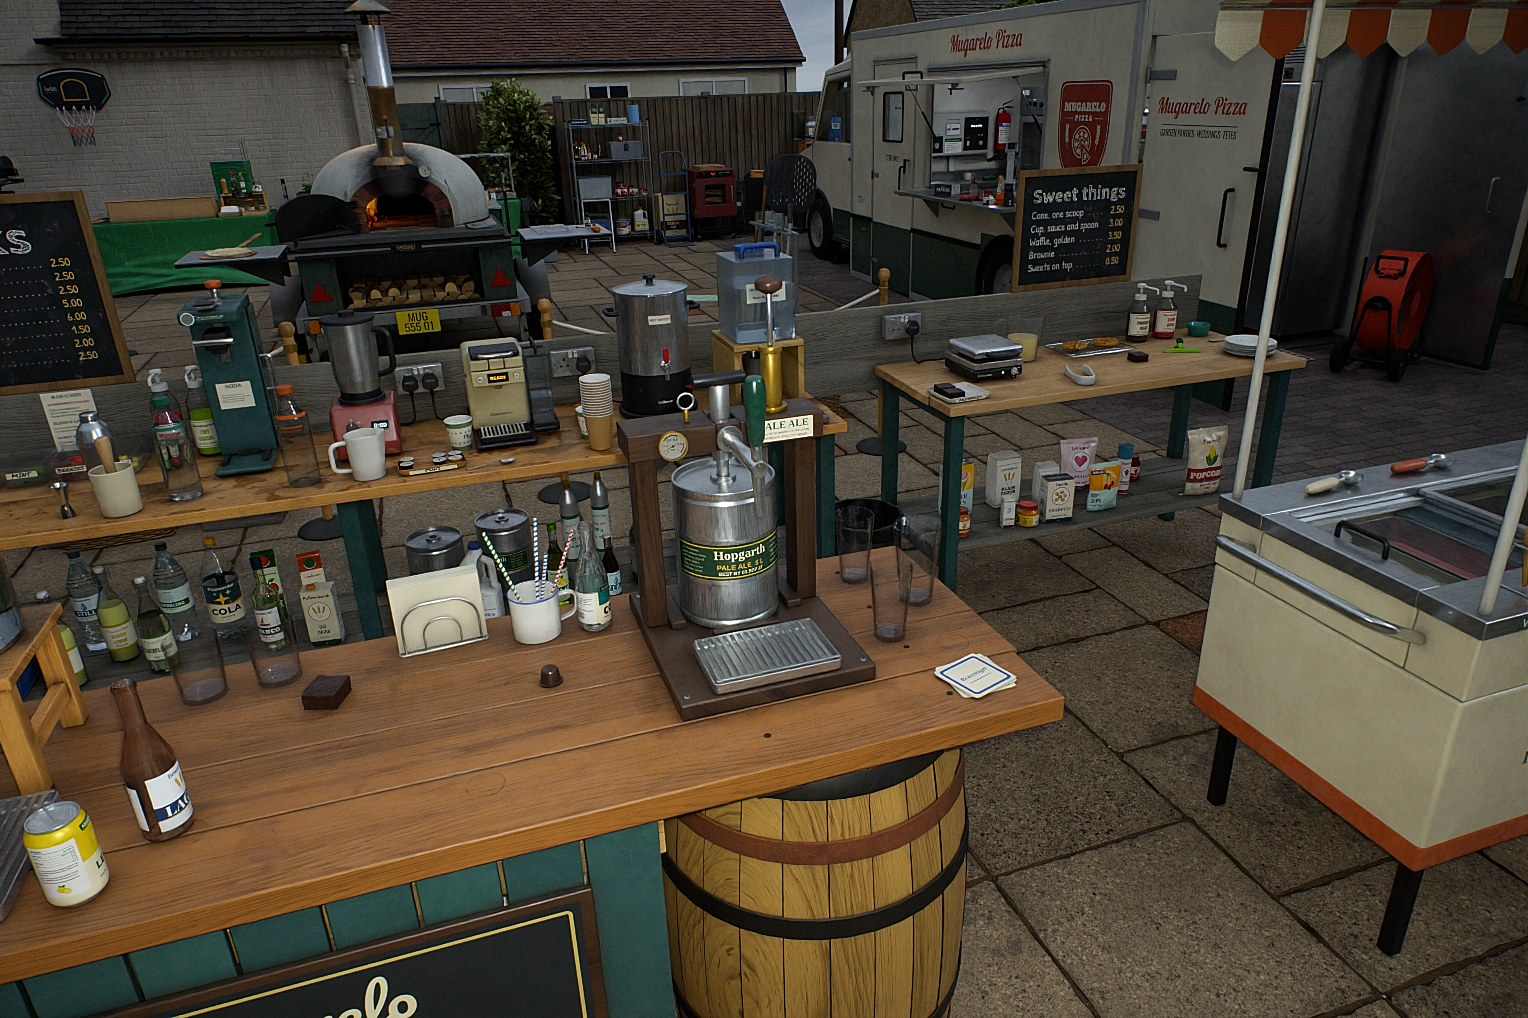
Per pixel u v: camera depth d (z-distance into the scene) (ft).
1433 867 8.093
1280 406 12.303
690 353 11.473
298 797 4.437
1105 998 7.029
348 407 9.461
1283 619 7.458
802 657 5.196
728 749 4.672
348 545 9.123
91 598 9.808
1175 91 19.044
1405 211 21.973
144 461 9.731
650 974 4.957
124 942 3.795
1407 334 21.867
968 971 7.275
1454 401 19.420
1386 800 6.827
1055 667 11.012
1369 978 7.119
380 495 8.945
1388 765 6.768
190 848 4.152
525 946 4.577
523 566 10.777
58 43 37.744
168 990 4.108
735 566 5.363
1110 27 20.047
